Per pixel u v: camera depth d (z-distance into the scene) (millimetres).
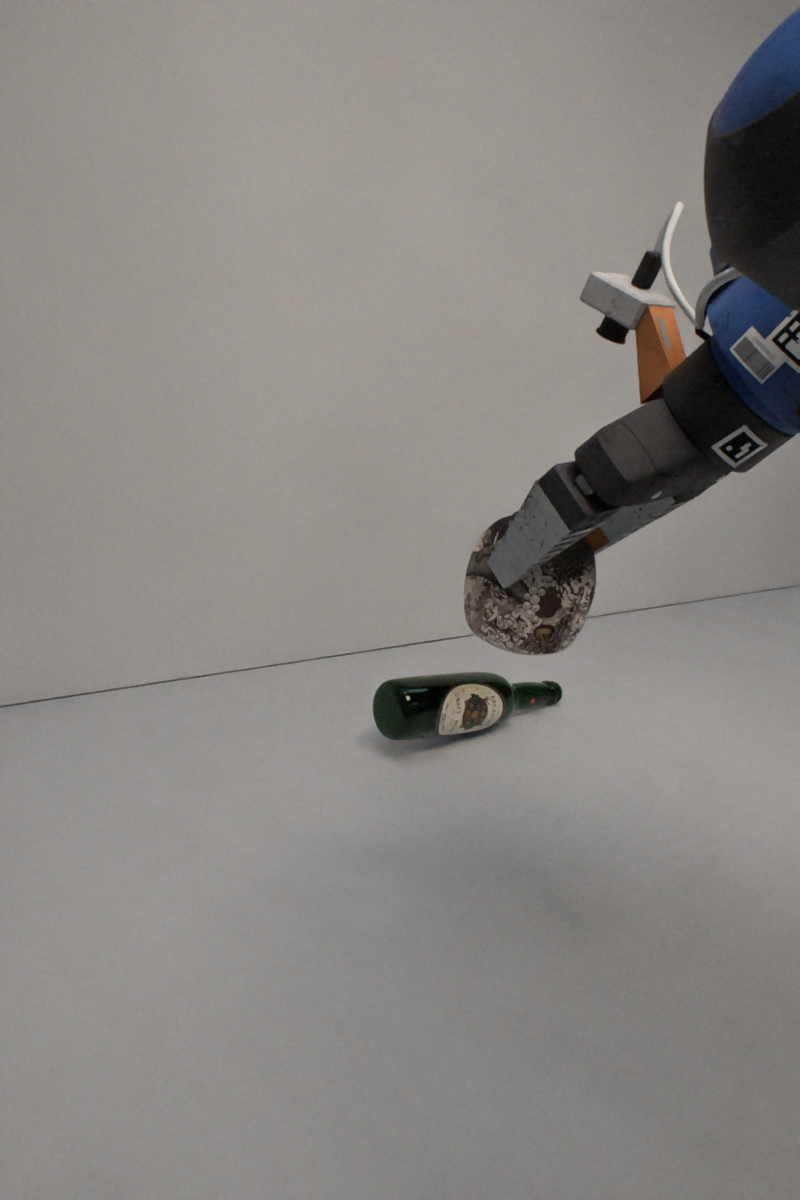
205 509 965
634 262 1117
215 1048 498
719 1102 469
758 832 720
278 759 827
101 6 800
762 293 395
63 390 872
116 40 812
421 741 867
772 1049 504
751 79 273
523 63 985
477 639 1149
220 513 974
